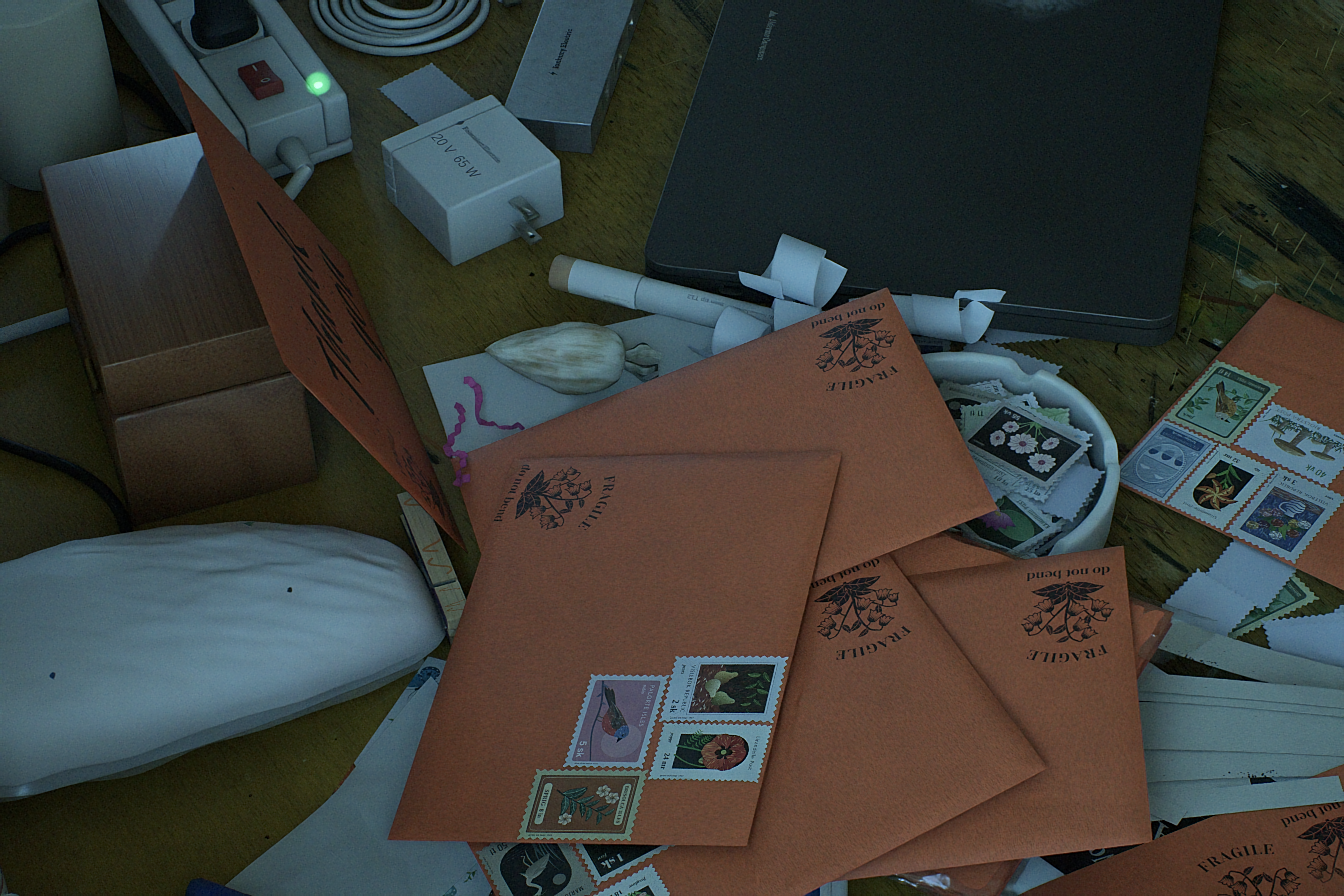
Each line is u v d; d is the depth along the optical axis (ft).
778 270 4.391
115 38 4.981
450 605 4.059
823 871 3.645
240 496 4.258
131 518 4.228
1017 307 4.410
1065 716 3.738
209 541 3.985
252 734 3.977
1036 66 4.775
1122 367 4.390
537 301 4.522
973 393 4.246
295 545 4.002
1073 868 3.699
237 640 3.893
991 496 3.966
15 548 4.215
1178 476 4.226
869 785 3.713
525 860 3.757
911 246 4.500
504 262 4.582
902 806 3.681
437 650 4.066
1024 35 4.828
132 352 4.056
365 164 4.746
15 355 4.478
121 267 4.172
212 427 4.164
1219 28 4.890
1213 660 3.943
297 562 3.977
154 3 4.856
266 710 3.927
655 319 4.466
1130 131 4.662
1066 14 4.861
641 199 4.670
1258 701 3.867
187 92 4.270
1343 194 4.629
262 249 4.113
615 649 3.932
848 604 3.915
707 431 4.165
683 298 4.430
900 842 3.650
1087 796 3.655
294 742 3.966
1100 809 3.639
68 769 3.858
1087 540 4.053
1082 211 4.541
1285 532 4.148
